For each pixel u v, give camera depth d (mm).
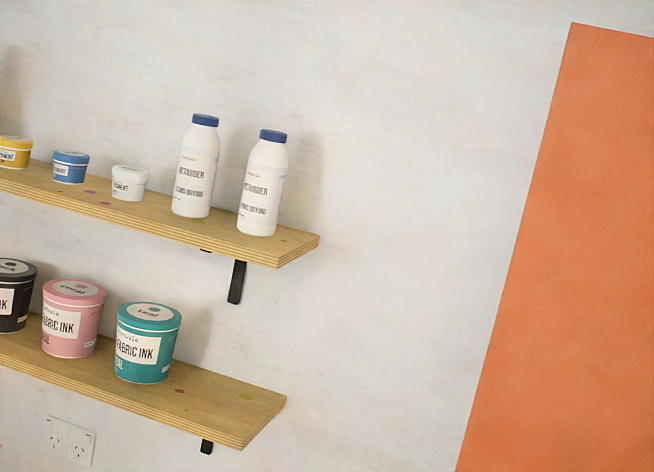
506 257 1259
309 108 1321
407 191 1292
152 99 1406
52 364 1342
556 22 1185
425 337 1319
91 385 1297
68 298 1343
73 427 1553
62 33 1441
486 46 1221
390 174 1296
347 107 1301
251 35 1333
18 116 1496
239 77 1350
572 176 1007
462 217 1271
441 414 1330
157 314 1350
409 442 1355
